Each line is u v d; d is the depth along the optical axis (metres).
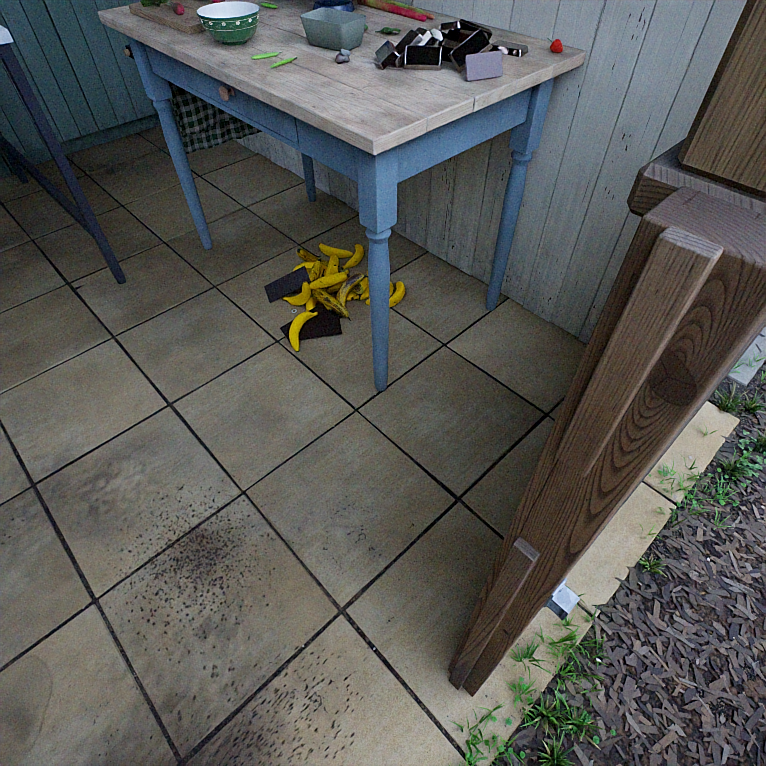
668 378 0.275
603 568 1.165
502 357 1.613
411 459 1.367
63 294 1.842
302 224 2.142
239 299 1.815
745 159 0.238
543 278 1.631
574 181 1.373
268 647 1.060
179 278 1.900
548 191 1.449
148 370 1.589
